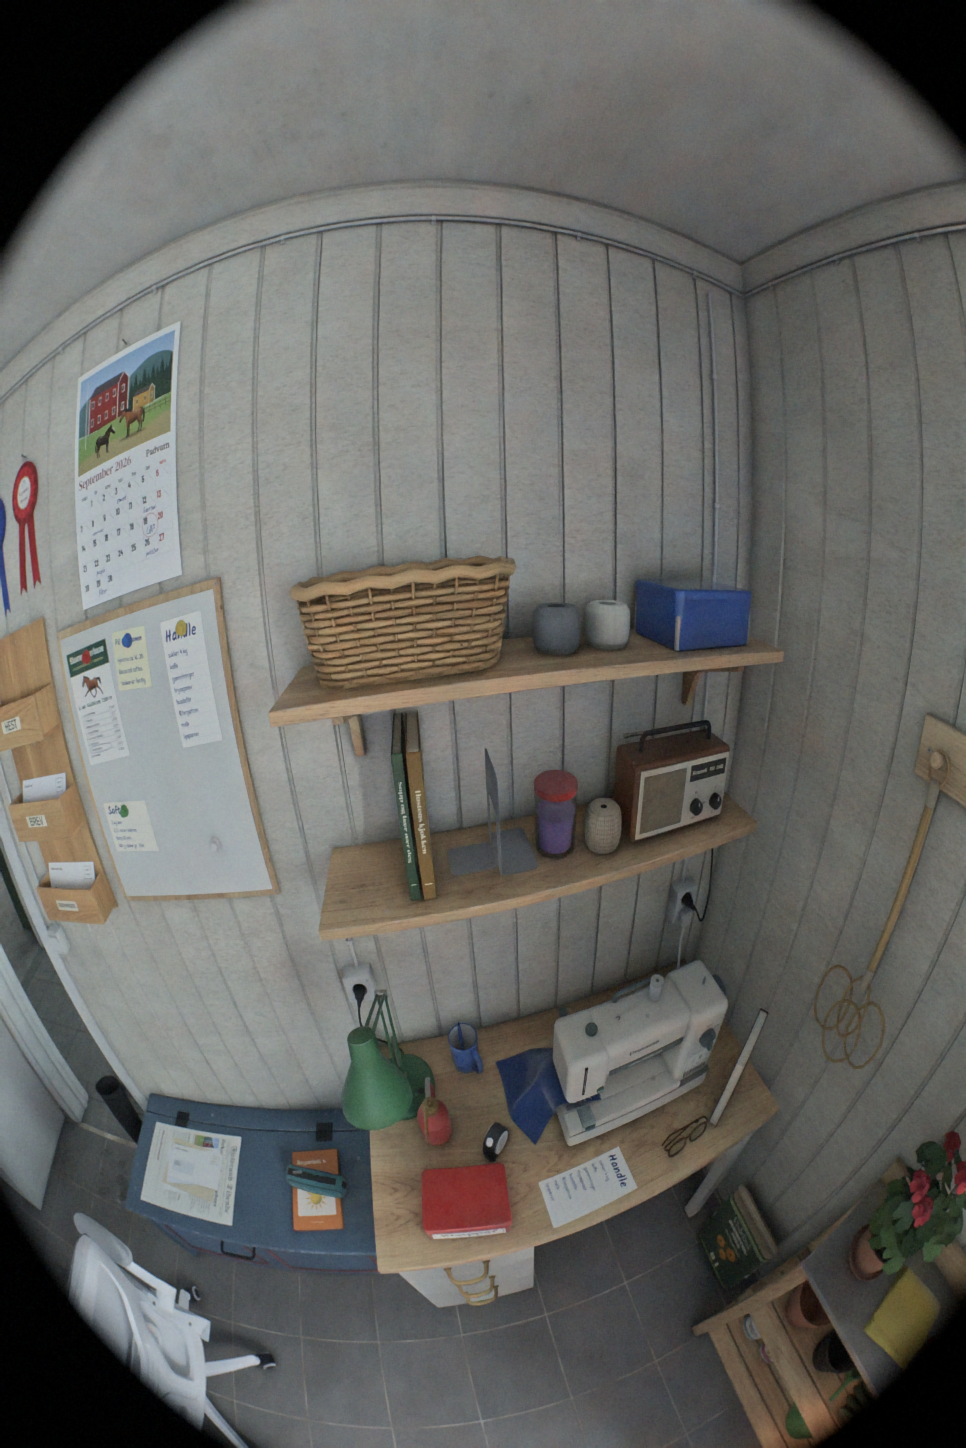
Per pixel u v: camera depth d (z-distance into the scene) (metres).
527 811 0.942
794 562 0.782
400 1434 0.391
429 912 0.697
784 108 0.212
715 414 0.788
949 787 0.439
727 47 0.156
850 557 0.629
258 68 0.146
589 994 1.193
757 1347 0.483
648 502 0.818
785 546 0.805
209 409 0.542
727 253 0.636
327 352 0.583
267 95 0.197
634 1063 0.770
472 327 0.637
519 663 0.670
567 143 0.412
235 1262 0.753
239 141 0.250
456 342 0.639
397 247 0.551
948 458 0.367
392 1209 0.659
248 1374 0.392
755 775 0.984
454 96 0.305
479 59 0.242
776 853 0.913
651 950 1.206
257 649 0.696
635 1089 0.838
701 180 0.439
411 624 0.586
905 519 0.486
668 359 0.737
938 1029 0.410
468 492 0.727
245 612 0.671
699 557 0.885
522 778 0.916
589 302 0.668
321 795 0.807
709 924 1.204
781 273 0.582
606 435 0.758
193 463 0.561
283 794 0.783
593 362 0.708
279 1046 0.959
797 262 0.529
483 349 0.655
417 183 0.484
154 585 0.595
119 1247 0.310
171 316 0.449
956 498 0.371
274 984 0.899
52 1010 1.231
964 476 0.345
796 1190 0.690
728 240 0.589
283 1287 0.749
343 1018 0.981
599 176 0.487
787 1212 0.699
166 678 0.637
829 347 0.546
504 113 0.348
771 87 0.188
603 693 0.912
